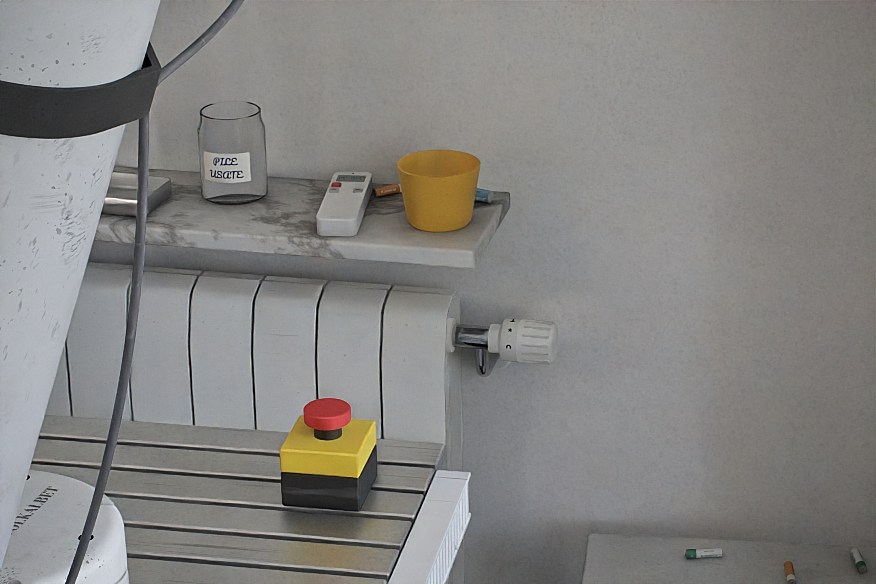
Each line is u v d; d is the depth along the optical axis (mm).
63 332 944
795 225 2577
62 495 1276
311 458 1857
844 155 2531
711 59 2526
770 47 2504
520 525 2814
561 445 2757
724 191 2582
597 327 2685
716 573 2596
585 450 2752
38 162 864
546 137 2608
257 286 2684
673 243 2621
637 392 2705
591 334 2690
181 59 914
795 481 2700
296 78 2654
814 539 2724
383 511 1869
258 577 1771
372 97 2641
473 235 2511
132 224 2562
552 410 2742
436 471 1943
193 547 1818
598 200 2623
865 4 2461
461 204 2511
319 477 1863
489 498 2810
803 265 2593
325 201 2561
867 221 2555
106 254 2806
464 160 2561
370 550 1808
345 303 2645
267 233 2528
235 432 2014
